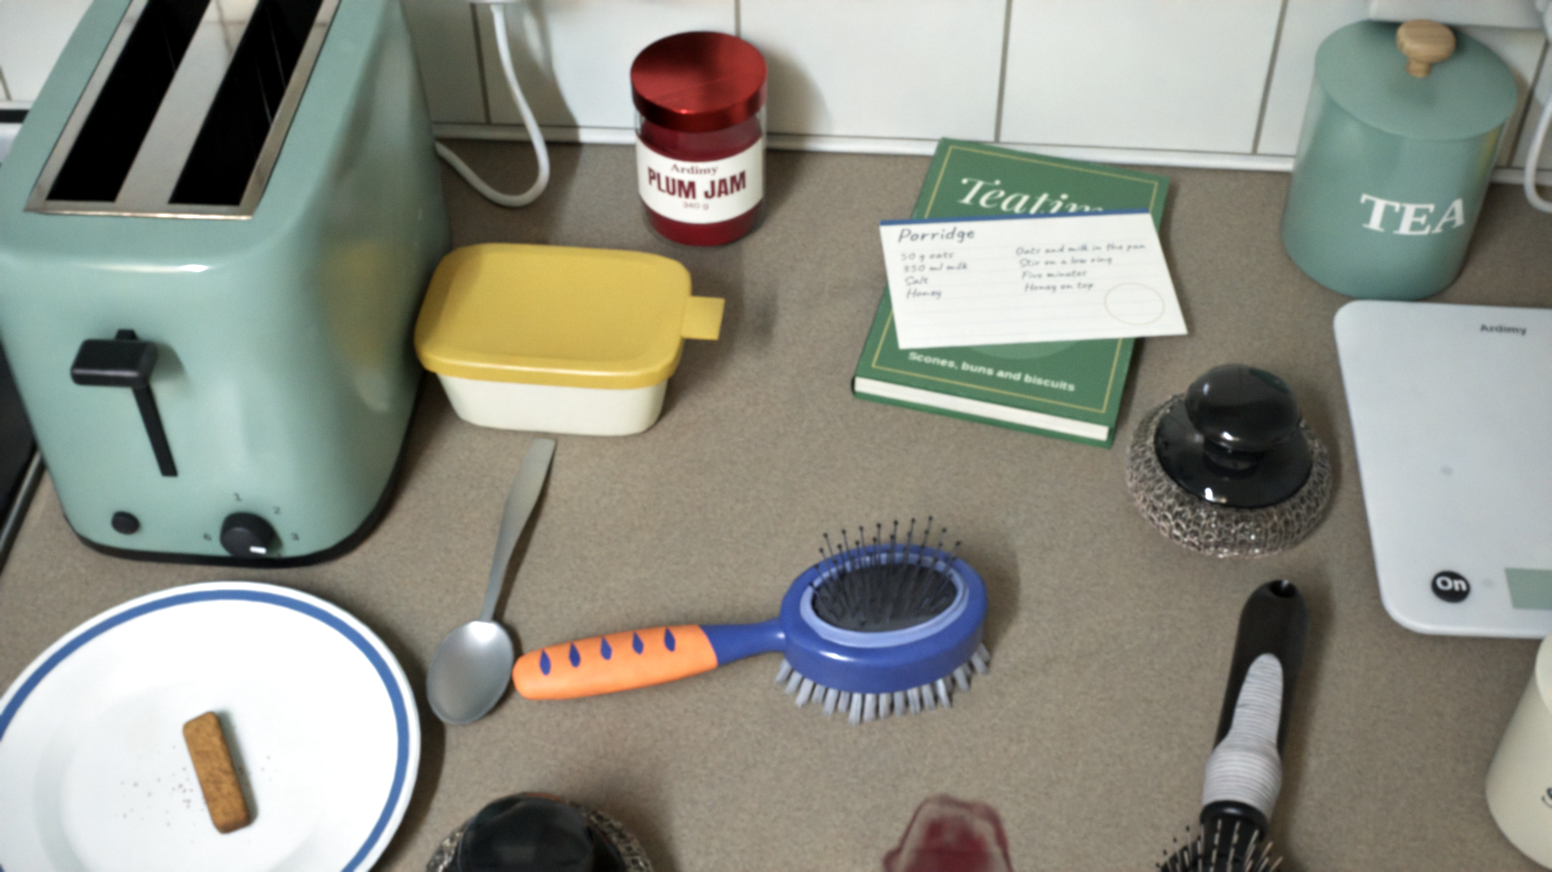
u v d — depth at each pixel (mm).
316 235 824
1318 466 923
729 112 1006
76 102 871
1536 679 764
